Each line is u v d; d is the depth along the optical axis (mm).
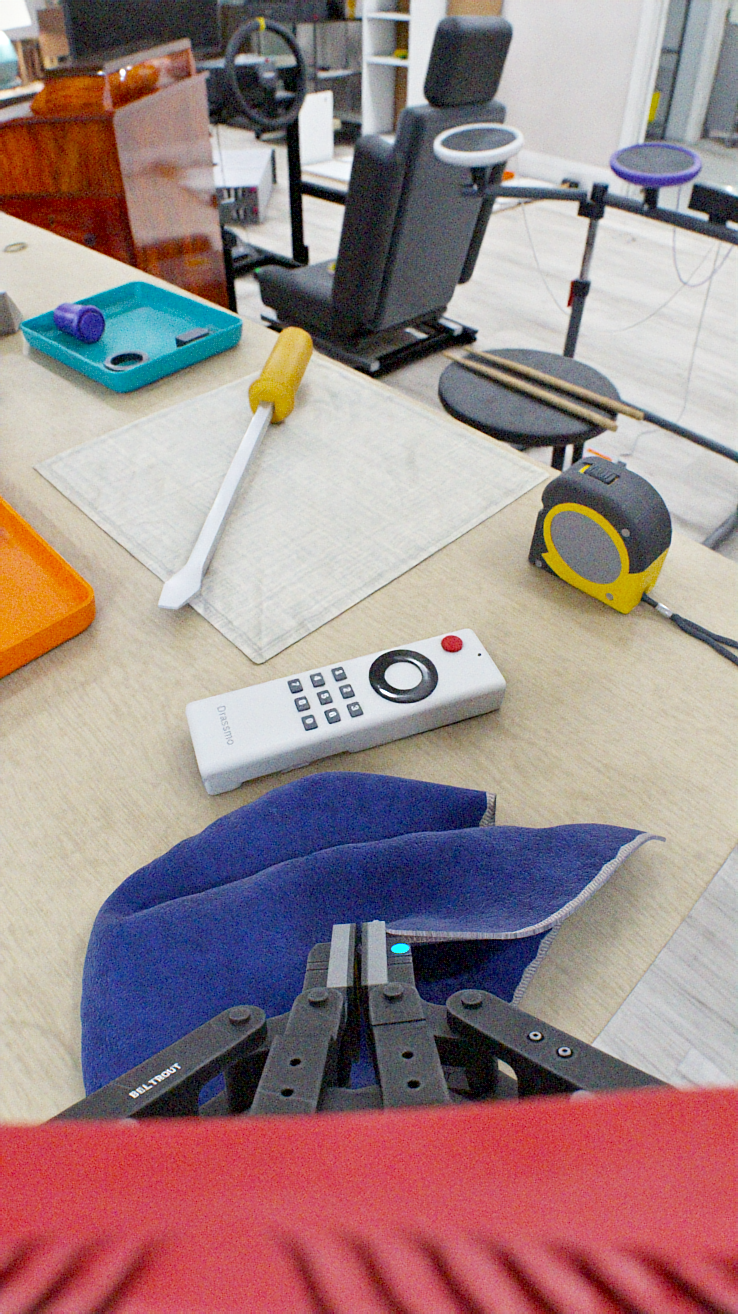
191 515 460
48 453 512
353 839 296
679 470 1852
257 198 3138
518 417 1147
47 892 288
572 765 335
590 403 1185
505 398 1190
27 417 548
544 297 2648
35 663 373
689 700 362
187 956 250
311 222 3254
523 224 3297
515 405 1174
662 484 1805
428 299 2091
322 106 3840
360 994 199
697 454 1909
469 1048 156
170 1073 143
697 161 1356
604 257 3003
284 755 316
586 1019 258
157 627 392
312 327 2119
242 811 297
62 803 317
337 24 4265
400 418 547
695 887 293
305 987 183
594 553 395
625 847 280
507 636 391
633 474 385
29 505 468
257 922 261
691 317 2574
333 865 280
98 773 328
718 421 2038
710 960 995
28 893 287
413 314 2094
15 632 384
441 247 1953
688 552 443
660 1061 903
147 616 398
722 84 4901
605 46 3267
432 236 1890
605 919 284
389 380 2159
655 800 322
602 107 3461
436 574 426
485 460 509
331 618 398
